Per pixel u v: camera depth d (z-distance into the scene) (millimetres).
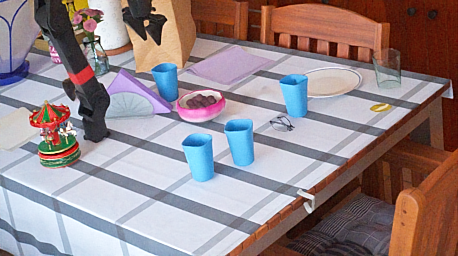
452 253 1919
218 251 1742
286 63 2568
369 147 2049
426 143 2347
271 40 2785
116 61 2807
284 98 2219
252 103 2353
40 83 2741
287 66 2547
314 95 2309
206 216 1870
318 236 2241
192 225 1845
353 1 3448
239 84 2482
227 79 2520
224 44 2790
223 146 2152
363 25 2519
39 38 3055
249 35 3945
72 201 2015
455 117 3340
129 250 1917
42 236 2187
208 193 1957
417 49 3330
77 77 2200
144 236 1846
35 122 2115
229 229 1809
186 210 1904
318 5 2622
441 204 1740
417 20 3271
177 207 1922
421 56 3331
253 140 2156
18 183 2163
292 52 2638
